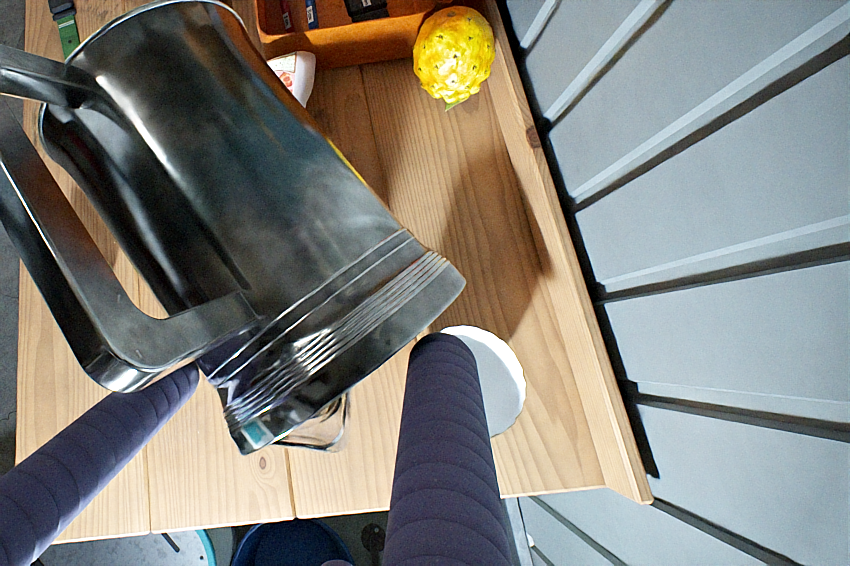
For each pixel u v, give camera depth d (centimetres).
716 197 28.8
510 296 48.0
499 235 49.8
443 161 52.7
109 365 8.3
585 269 44.9
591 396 42.5
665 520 39.0
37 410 51.6
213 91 13.8
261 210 12.7
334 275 12.1
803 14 22.3
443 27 45.6
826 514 25.2
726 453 31.4
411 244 13.8
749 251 28.0
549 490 43.2
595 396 41.8
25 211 9.0
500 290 48.3
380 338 11.3
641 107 33.9
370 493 45.1
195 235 12.9
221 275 12.6
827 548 25.4
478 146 52.6
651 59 32.2
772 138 24.7
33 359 53.2
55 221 9.2
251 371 12.3
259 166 13.1
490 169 51.7
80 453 10.5
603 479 42.8
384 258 12.7
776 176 24.9
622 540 46.3
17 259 152.0
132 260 15.0
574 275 43.1
